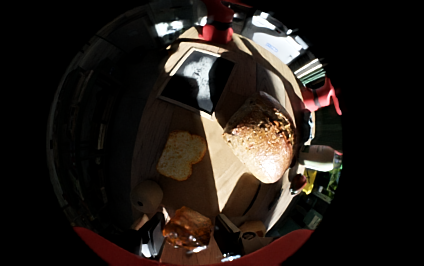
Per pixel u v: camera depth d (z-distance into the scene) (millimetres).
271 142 115
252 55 254
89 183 951
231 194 219
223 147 212
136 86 1009
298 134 200
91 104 814
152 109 213
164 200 226
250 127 131
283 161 115
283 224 1104
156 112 213
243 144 142
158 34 570
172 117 212
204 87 201
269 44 326
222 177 217
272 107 117
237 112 161
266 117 118
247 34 358
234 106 206
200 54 194
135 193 154
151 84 1002
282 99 196
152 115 213
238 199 219
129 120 1040
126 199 1126
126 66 986
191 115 210
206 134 212
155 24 351
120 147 1068
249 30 283
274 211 221
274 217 223
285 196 216
